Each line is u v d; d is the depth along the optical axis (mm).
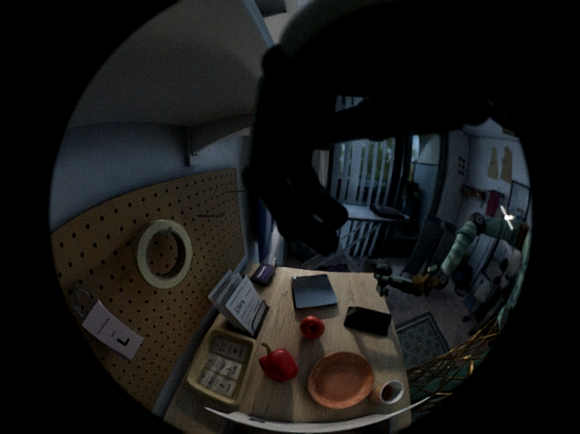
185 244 185
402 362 150
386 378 126
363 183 1462
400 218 1100
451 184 1226
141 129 106
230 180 386
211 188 304
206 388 108
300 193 62
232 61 56
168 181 177
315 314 358
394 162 1269
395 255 1881
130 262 105
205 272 291
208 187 292
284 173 54
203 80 71
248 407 90
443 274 196
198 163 265
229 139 369
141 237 108
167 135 163
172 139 177
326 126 53
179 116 134
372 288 436
